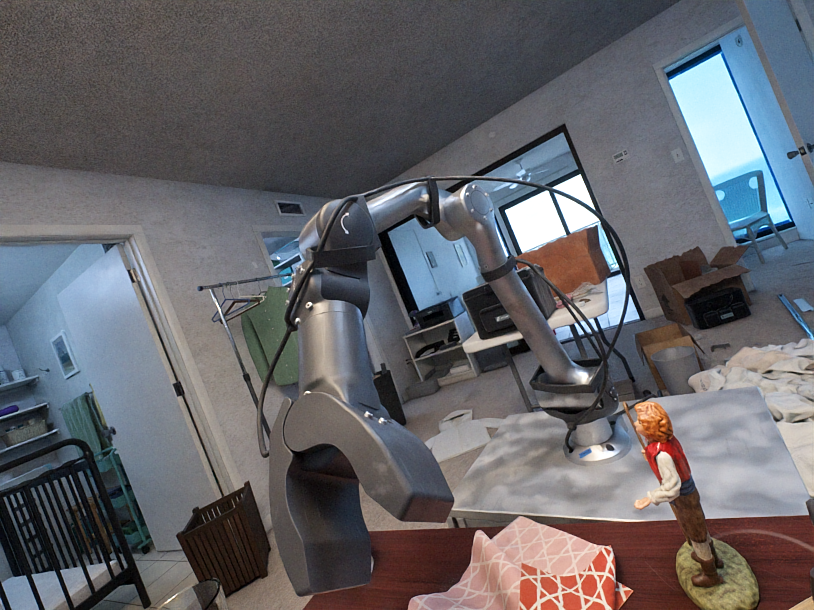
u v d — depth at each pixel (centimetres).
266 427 219.2
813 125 244.8
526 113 358.9
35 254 281.3
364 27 191.7
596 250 184.7
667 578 29.7
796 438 106.6
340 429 24.5
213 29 159.2
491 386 332.4
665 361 183.5
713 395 62.1
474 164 389.8
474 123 370.5
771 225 386.3
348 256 37.4
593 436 57.7
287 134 258.8
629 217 335.4
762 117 385.0
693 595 27.0
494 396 303.7
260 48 178.6
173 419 229.5
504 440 76.1
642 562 31.9
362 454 22.9
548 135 355.0
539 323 56.5
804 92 249.0
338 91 234.6
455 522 61.1
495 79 300.1
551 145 573.2
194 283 245.5
